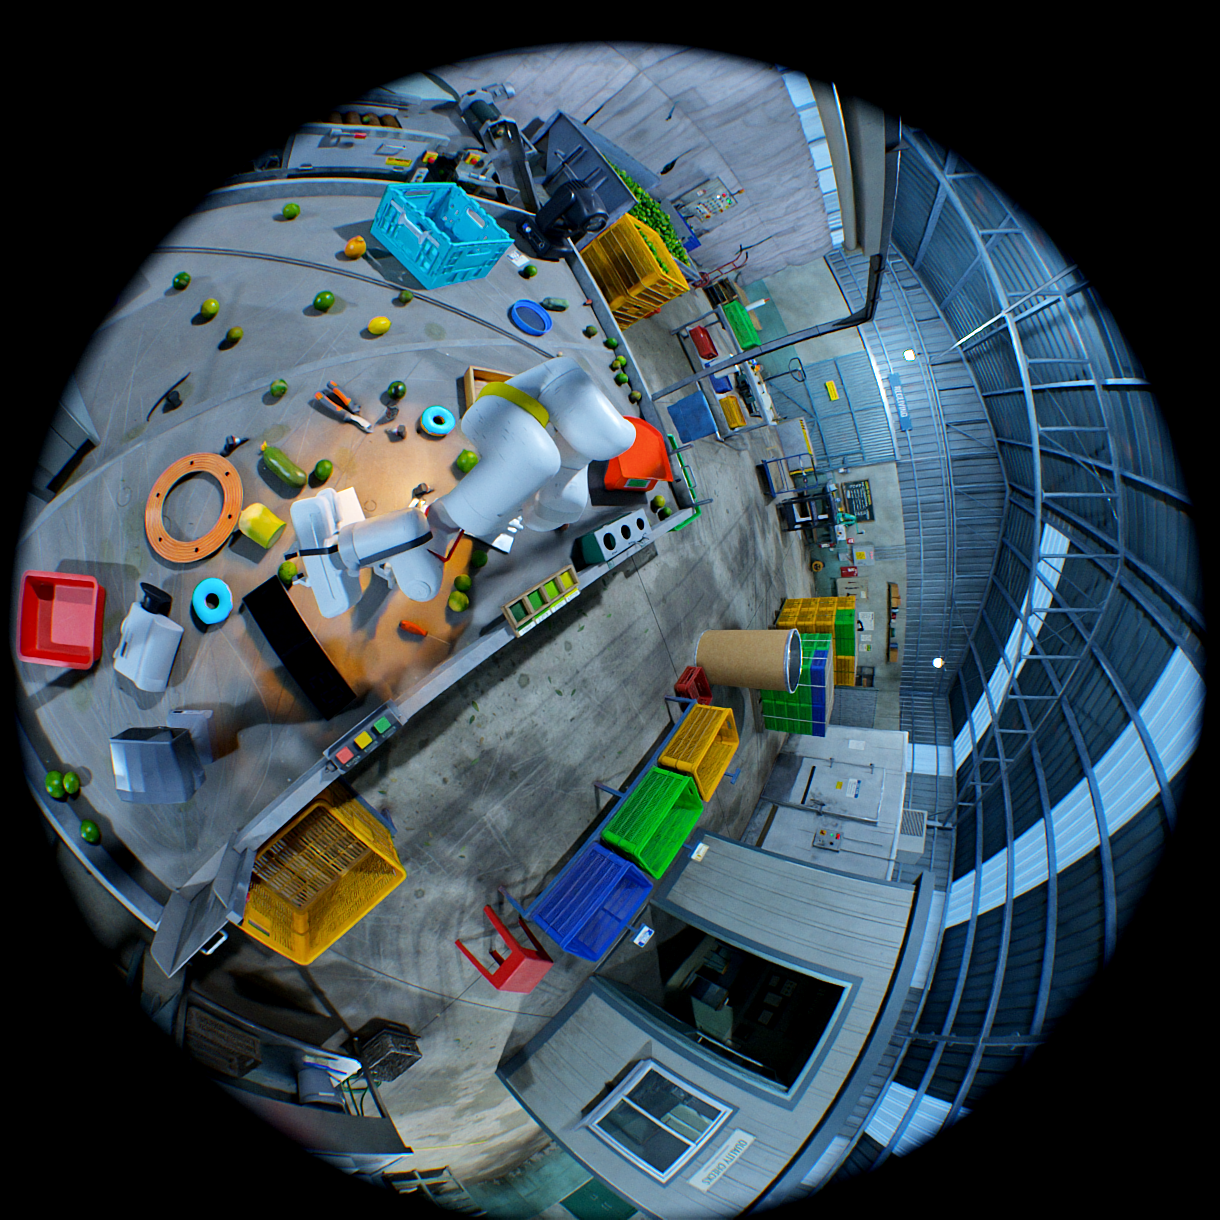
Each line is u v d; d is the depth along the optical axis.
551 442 0.358
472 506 0.378
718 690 3.445
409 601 0.721
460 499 0.376
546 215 0.658
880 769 4.067
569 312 1.026
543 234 0.757
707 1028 3.054
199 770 0.254
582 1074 1.187
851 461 5.666
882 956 1.262
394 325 0.570
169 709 0.291
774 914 2.072
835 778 4.415
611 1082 1.090
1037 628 2.755
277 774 0.469
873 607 7.167
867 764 4.358
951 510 4.694
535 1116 0.799
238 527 0.407
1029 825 1.833
